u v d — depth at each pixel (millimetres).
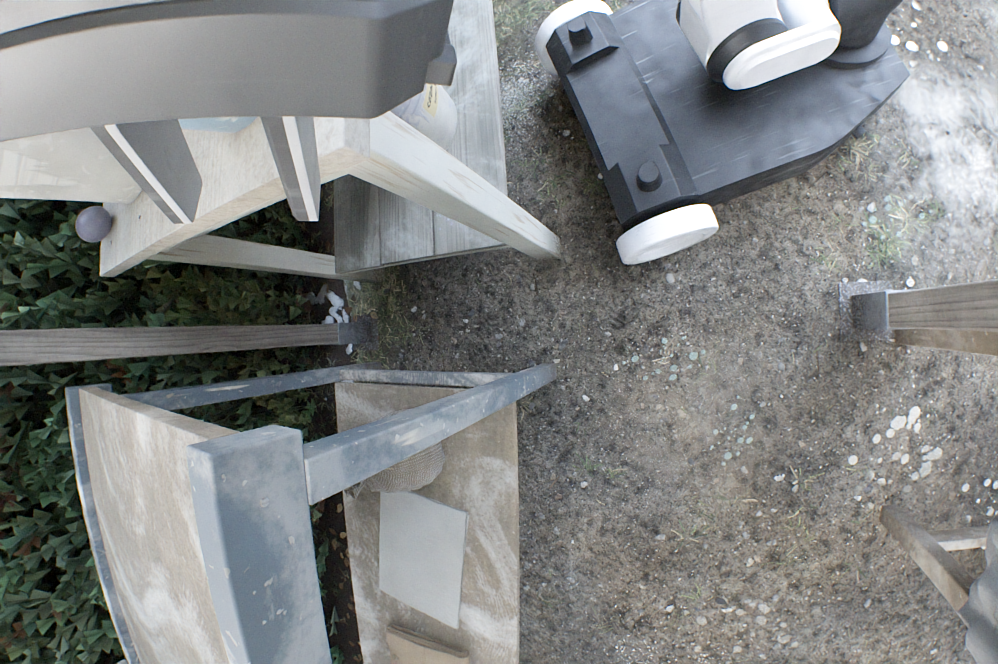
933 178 490
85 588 628
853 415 603
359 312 1271
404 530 921
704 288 759
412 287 1155
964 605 229
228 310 1016
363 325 1208
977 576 402
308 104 68
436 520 870
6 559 501
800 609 631
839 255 614
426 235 860
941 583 321
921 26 440
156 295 857
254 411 1322
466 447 834
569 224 907
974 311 269
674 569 788
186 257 675
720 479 744
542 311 950
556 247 884
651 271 815
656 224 634
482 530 819
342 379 1055
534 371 792
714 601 736
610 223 857
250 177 307
